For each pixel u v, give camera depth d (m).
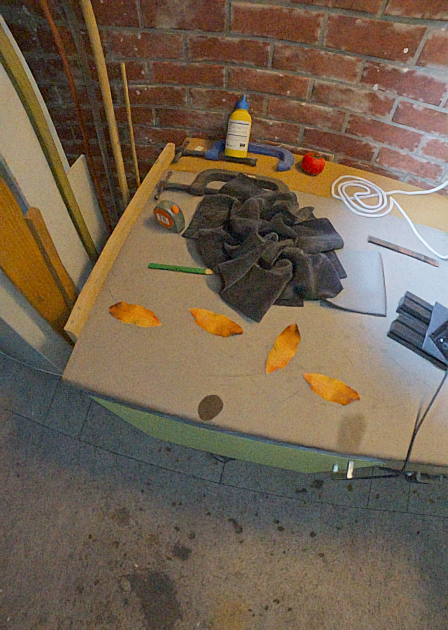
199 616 1.073
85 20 0.609
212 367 0.604
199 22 0.624
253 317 0.654
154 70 0.749
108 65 0.750
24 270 0.783
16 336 1.061
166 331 0.634
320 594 1.120
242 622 1.068
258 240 0.654
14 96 0.567
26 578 1.102
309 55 0.643
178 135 0.942
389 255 0.744
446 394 0.587
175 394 0.579
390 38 0.571
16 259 0.738
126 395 0.574
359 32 0.576
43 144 0.712
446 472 0.824
